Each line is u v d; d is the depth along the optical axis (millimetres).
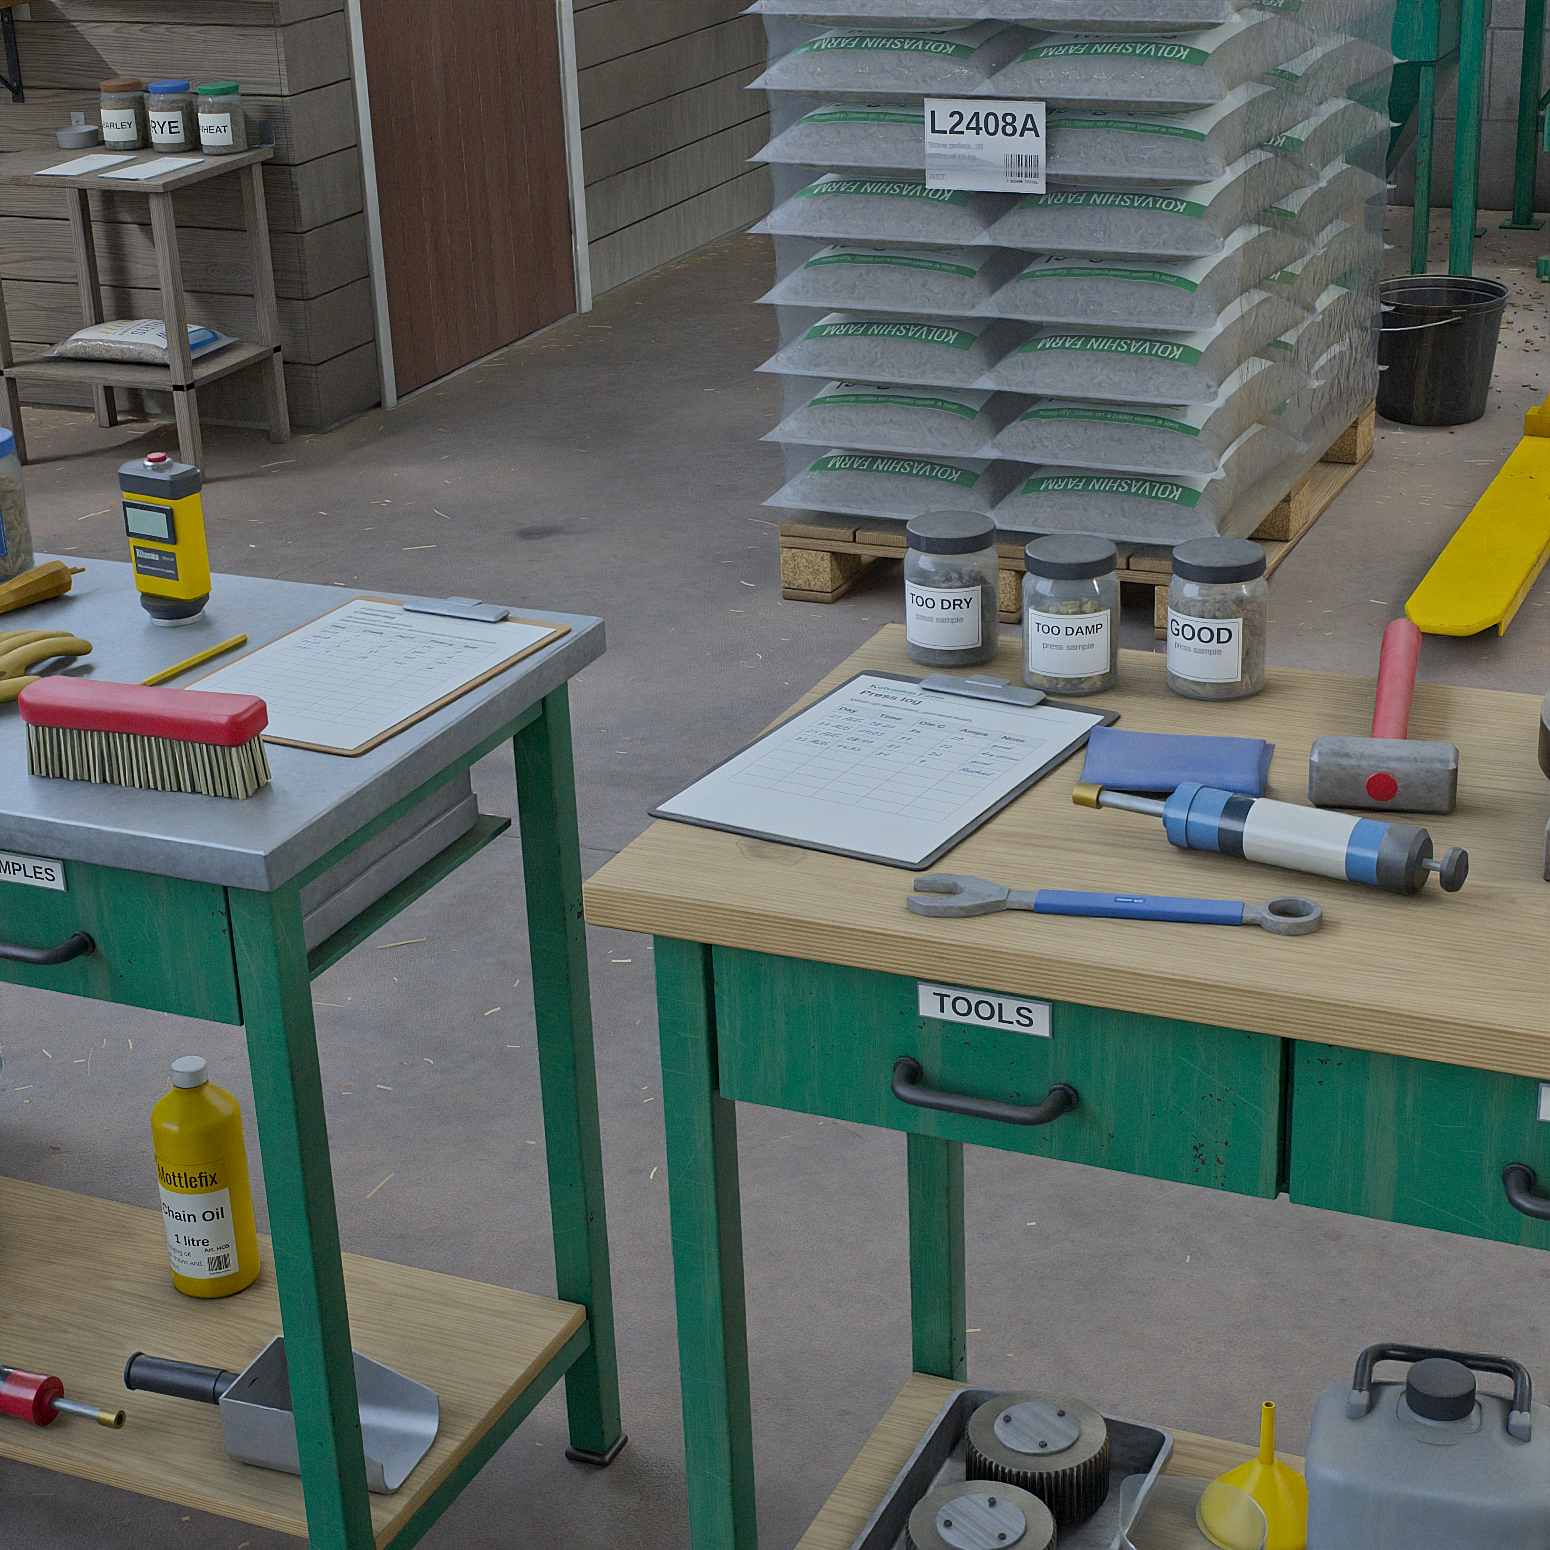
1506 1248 3053
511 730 2405
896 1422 2489
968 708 2160
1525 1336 2899
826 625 4989
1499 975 1725
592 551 5433
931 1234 2503
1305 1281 3009
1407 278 6137
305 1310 2232
